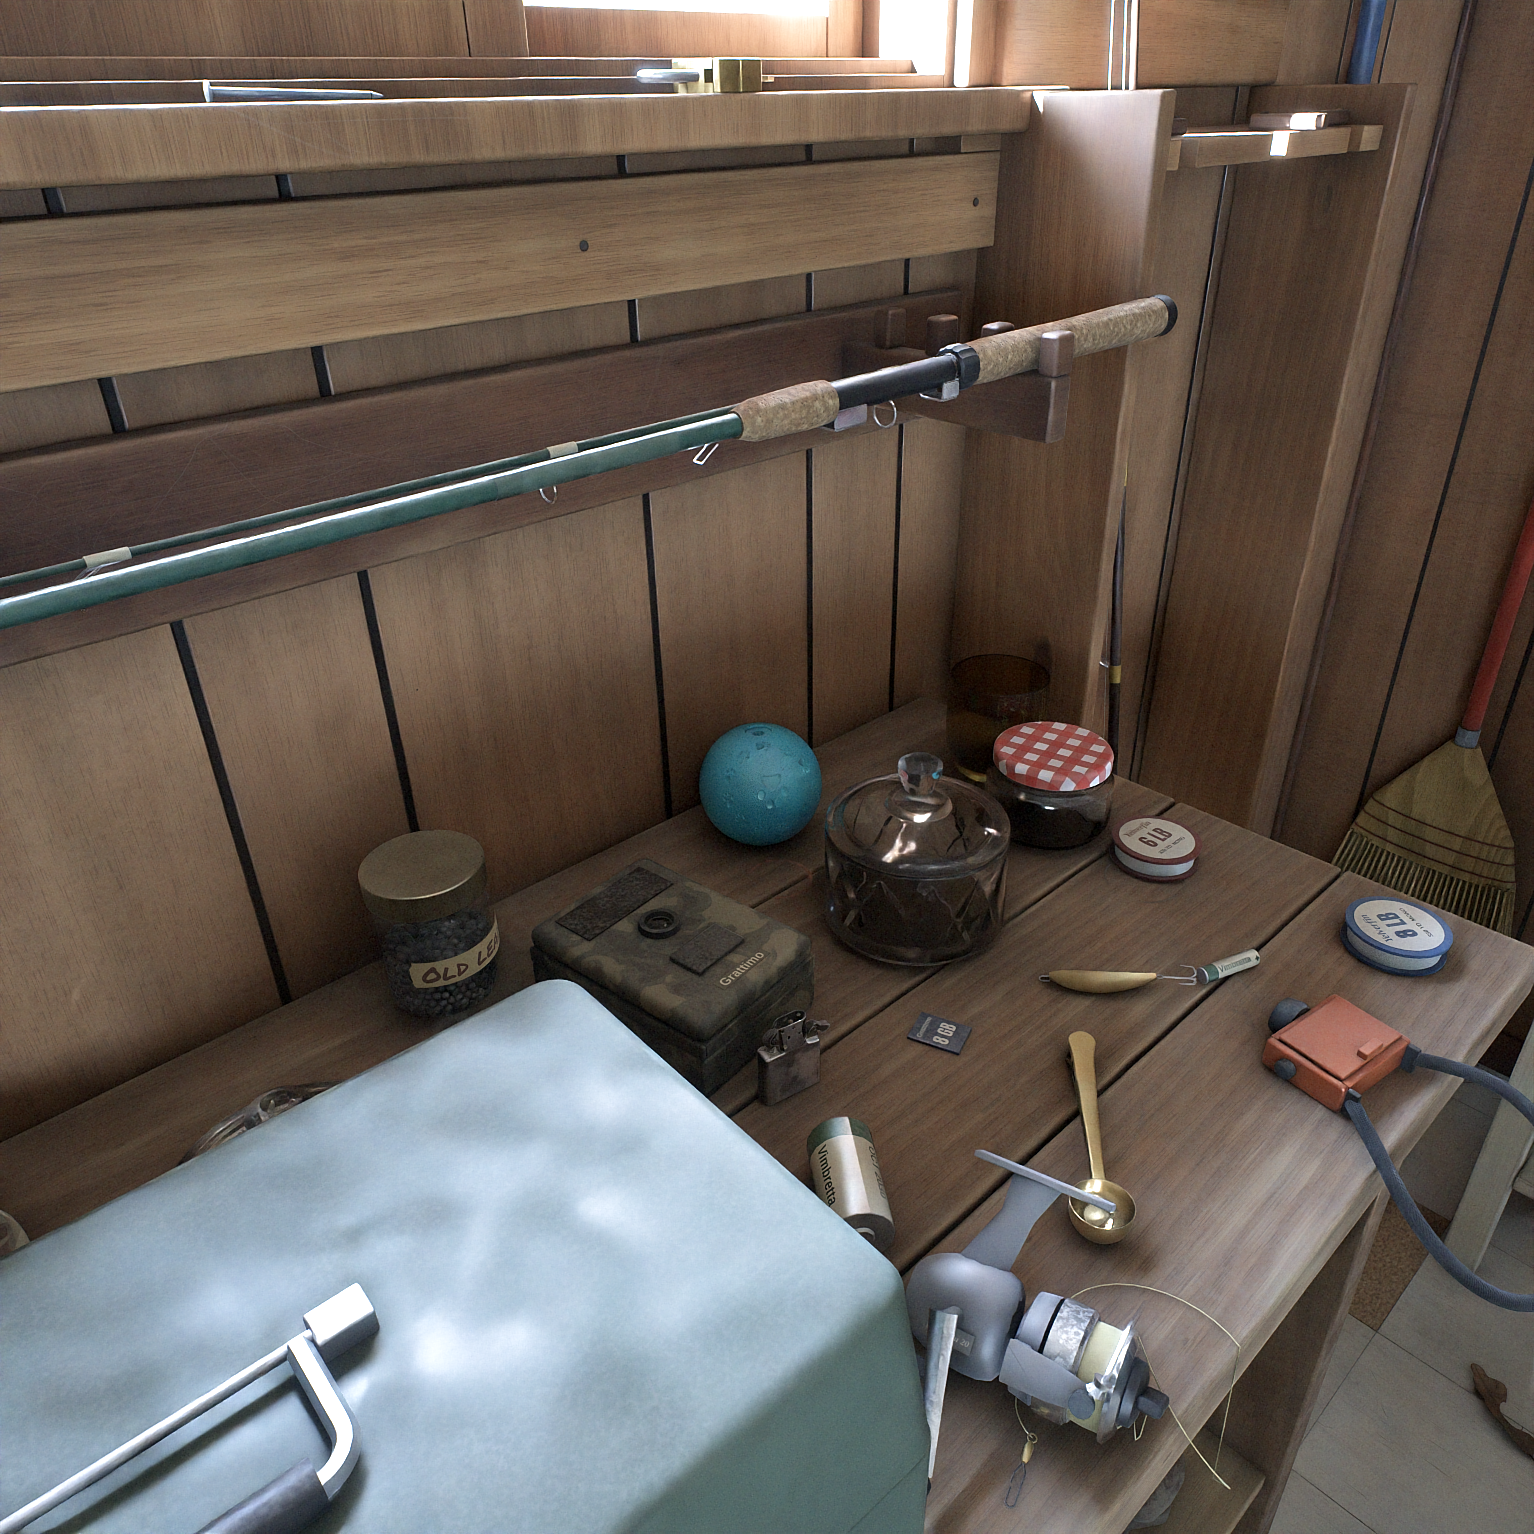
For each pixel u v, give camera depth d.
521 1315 0.325
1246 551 1.244
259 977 0.712
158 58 0.538
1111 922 0.781
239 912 0.687
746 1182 0.363
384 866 0.680
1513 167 1.369
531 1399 0.304
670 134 0.643
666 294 0.738
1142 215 0.800
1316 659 1.737
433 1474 0.288
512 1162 0.371
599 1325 0.322
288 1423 0.299
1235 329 1.170
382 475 0.627
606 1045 0.416
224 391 0.580
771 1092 0.638
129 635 0.590
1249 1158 0.607
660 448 0.550
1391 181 1.030
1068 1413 0.471
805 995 0.698
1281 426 1.171
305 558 0.614
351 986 0.738
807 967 0.690
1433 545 1.580
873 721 1.035
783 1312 0.324
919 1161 0.610
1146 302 0.790
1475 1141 1.657
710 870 0.841
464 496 0.489
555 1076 0.403
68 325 0.504
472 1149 0.376
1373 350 1.503
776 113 0.686
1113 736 1.056
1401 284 1.479
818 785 0.840
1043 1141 0.623
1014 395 0.732
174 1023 0.684
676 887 0.728
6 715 0.565
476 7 0.635
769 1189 0.360
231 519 0.581
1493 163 1.382
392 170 0.598
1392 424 1.564
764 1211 0.353
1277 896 0.803
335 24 0.592
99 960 0.639
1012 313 0.902
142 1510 0.281
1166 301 0.801
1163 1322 0.528
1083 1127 0.610
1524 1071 1.312
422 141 0.554
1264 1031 0.688
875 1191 0.554
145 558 0.560
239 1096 0.658
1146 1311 0.533
